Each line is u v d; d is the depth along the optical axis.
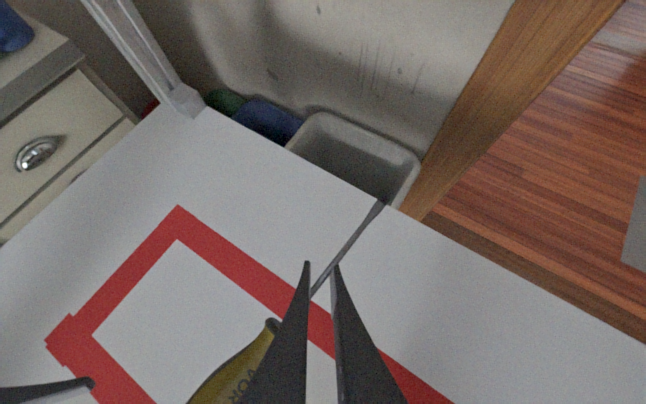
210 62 1.104
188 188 0.409
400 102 0.711
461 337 0.310
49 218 0.401
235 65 1.016
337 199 0.388
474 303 0.323
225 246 0.368
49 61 0.531
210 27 0.918
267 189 0.401
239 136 0.443
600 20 0.377
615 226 1.236
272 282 0.345
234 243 0.370
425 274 0.339
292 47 0.774
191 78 1.333
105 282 0.357
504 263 1.192
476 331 0.311
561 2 0.384
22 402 0.123
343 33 0.643
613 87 1.552
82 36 1.052
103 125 0.701
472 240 1.240
